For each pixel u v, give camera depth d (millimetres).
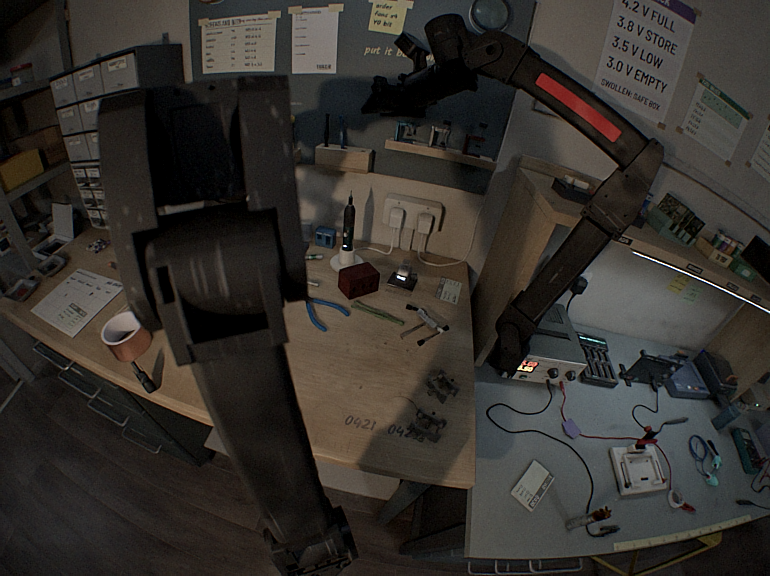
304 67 536
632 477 468
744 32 228
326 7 442
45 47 452
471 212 726
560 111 286
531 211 501
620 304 805
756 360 554
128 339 427
